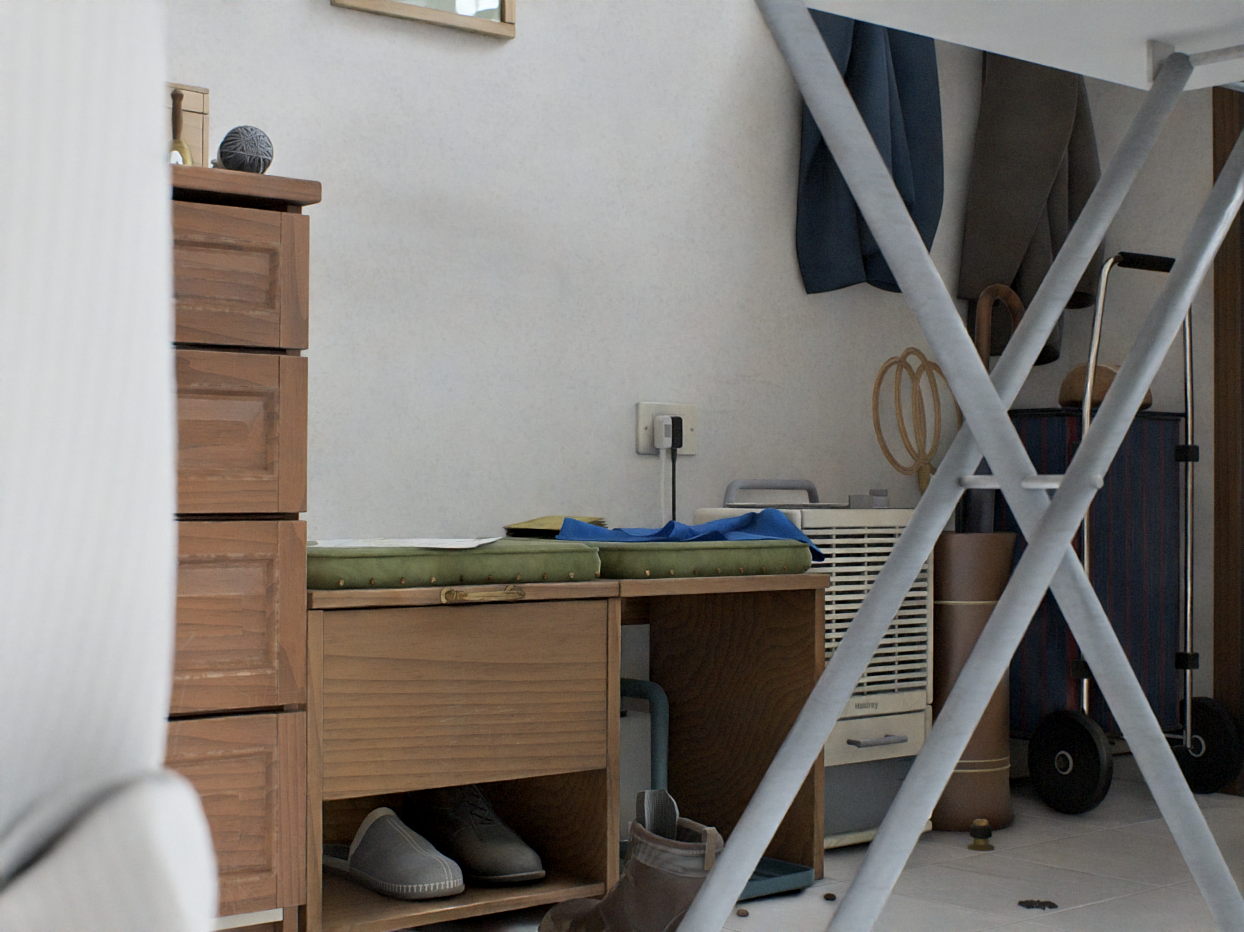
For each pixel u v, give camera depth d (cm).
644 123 283.0
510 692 217.9
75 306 38.9
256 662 191.8
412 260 255.9
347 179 249.4
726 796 263.2
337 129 248.4
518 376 267.4
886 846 100.7
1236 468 320.3
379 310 252.5
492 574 216.0
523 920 225.8
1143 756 125.2
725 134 293.7
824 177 303.2
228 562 189.6
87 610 41.5
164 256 41.3
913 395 302.4
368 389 251.3
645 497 282.5
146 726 44.1
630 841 195.9
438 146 258.8
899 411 300.4
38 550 39.7
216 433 188.3
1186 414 320.2
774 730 255.9
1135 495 315.2
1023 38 138.8
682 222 287.7
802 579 247.3
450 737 212.5
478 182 263.1
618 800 228.0
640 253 282.3
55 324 38.6
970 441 121.2
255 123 240.5
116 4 38.8
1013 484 116.0
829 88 105.0
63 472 39.7
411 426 255.6
